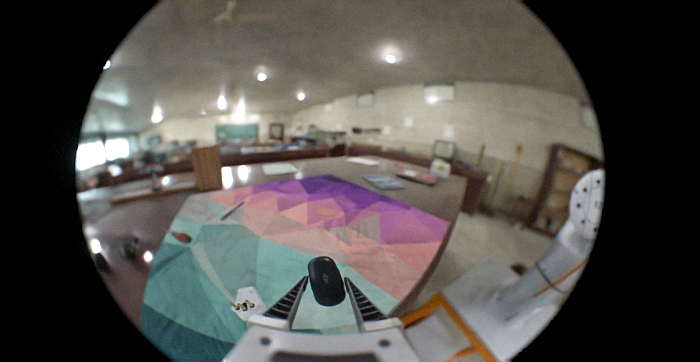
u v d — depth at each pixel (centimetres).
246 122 754.2
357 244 29.3
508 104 125.9
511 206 150.7
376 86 349.4
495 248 93.6
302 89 405.7
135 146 279.3
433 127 273.0
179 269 11.8
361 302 8.7
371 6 69.8
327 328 10.6
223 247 21.8
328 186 65.4
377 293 16.7
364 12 81.5
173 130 453.1
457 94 205.6
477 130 195.0
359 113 446.0
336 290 12.3
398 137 354.2
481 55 89.3
